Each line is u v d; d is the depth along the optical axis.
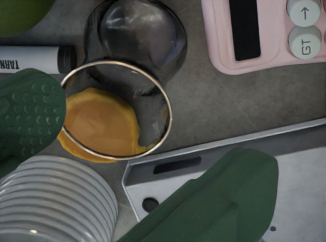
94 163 0.428
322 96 0.374
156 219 0.134
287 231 0.396
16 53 0.365
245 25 0.331
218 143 0.398
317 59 0.340
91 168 0.429
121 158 0.307
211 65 0.370
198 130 0.400
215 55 0.337
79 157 0.407
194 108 0.390
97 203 0.415
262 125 0.392
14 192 0.398
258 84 0.374
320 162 0.365
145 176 0.400
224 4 0.321
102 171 0.431
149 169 0.406
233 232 0.139
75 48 0.374
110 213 0.430
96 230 0.399
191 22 0.354
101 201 0.424
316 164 0.366
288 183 0.376
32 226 0.371
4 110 0.187
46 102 0.204
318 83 0.369
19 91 0.193
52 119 0.209
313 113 0.382
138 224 0.134
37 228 0.370
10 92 0.190
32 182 0.446
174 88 0.383
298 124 0.384
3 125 0.192
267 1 0.322
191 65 0.371
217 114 0.391
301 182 0.375
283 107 0.382
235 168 0.149
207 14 0.324
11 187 0.406
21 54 0.365
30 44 0.376
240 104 0.384
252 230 0.158
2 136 0.193
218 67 0.342
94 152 0.307
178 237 0.128
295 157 0.366
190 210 0.135
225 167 0.150
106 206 0.426
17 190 0.405
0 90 0.190
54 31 0.369
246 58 0.343
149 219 0.135
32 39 0.374
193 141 0.406
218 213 0.134
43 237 0.371
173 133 0.404
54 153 0.427
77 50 0.375
